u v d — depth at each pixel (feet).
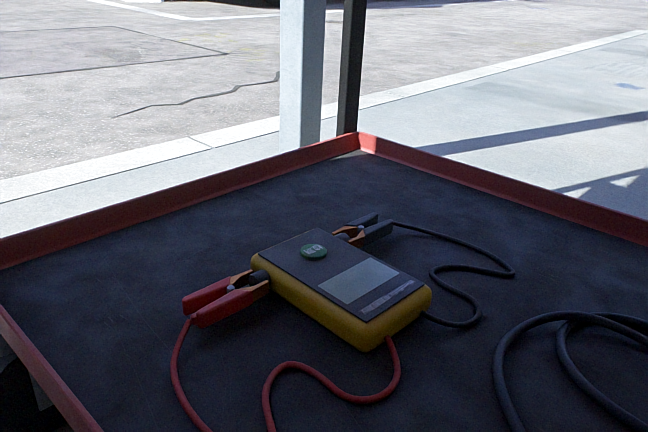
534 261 1.535
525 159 3.904
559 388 1.080
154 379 1.051
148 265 1.423
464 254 1.553
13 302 1.254
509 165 3.773
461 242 1.597
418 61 7.452
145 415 0.970
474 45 9.098
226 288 1.245
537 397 1.055
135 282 1.349
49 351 1.110
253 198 1.839
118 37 8.088
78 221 1.504
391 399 1.031
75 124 4.166
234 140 3.975
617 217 1.698
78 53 6.778
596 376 1.117
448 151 3.992
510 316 1.291
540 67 7.418
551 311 1.318
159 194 1.676
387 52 8.041
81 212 2.817
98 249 1.486
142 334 1.170
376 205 1.833
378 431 0.960
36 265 1.400
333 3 15.662
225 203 1.793
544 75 6.895
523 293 1.384
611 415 1.023
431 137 4.289
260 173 1.982
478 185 2.012
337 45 8.446
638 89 6.327
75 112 4.458
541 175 3.621
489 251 1.576
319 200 1.849
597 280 1.458
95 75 5.730
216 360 1.106
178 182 3.235
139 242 1.531
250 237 1.587
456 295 1.361
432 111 5.028
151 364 1.088
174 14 11.211
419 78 6.394
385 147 2.271
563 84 6.423
